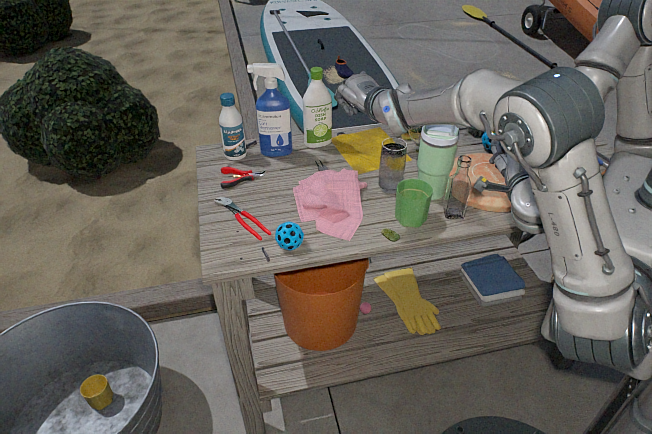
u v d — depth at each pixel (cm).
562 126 49.2
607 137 305.7
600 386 173.4
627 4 73.2
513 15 487.2
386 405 167.7
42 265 218.8
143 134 267.7
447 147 115.0
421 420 163.6
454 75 376.6
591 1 364.8
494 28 458.0
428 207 116.4
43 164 274.6
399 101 78.9
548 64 388.1
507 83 56.9
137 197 257.3
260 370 151.0
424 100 71.3
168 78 371.2
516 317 167.1
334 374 149.9
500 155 92.8
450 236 115.4
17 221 242.1
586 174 52.2
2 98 258.2
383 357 154.6
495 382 174.5
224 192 128.5
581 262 55.7
